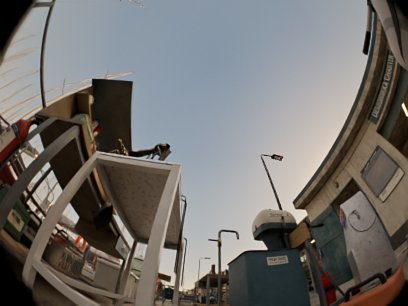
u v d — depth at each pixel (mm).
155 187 743
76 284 279
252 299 637
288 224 1326
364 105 2049
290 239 1209
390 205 1235
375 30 1093
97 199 826
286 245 1172
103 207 819
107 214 855
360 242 587
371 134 2006
